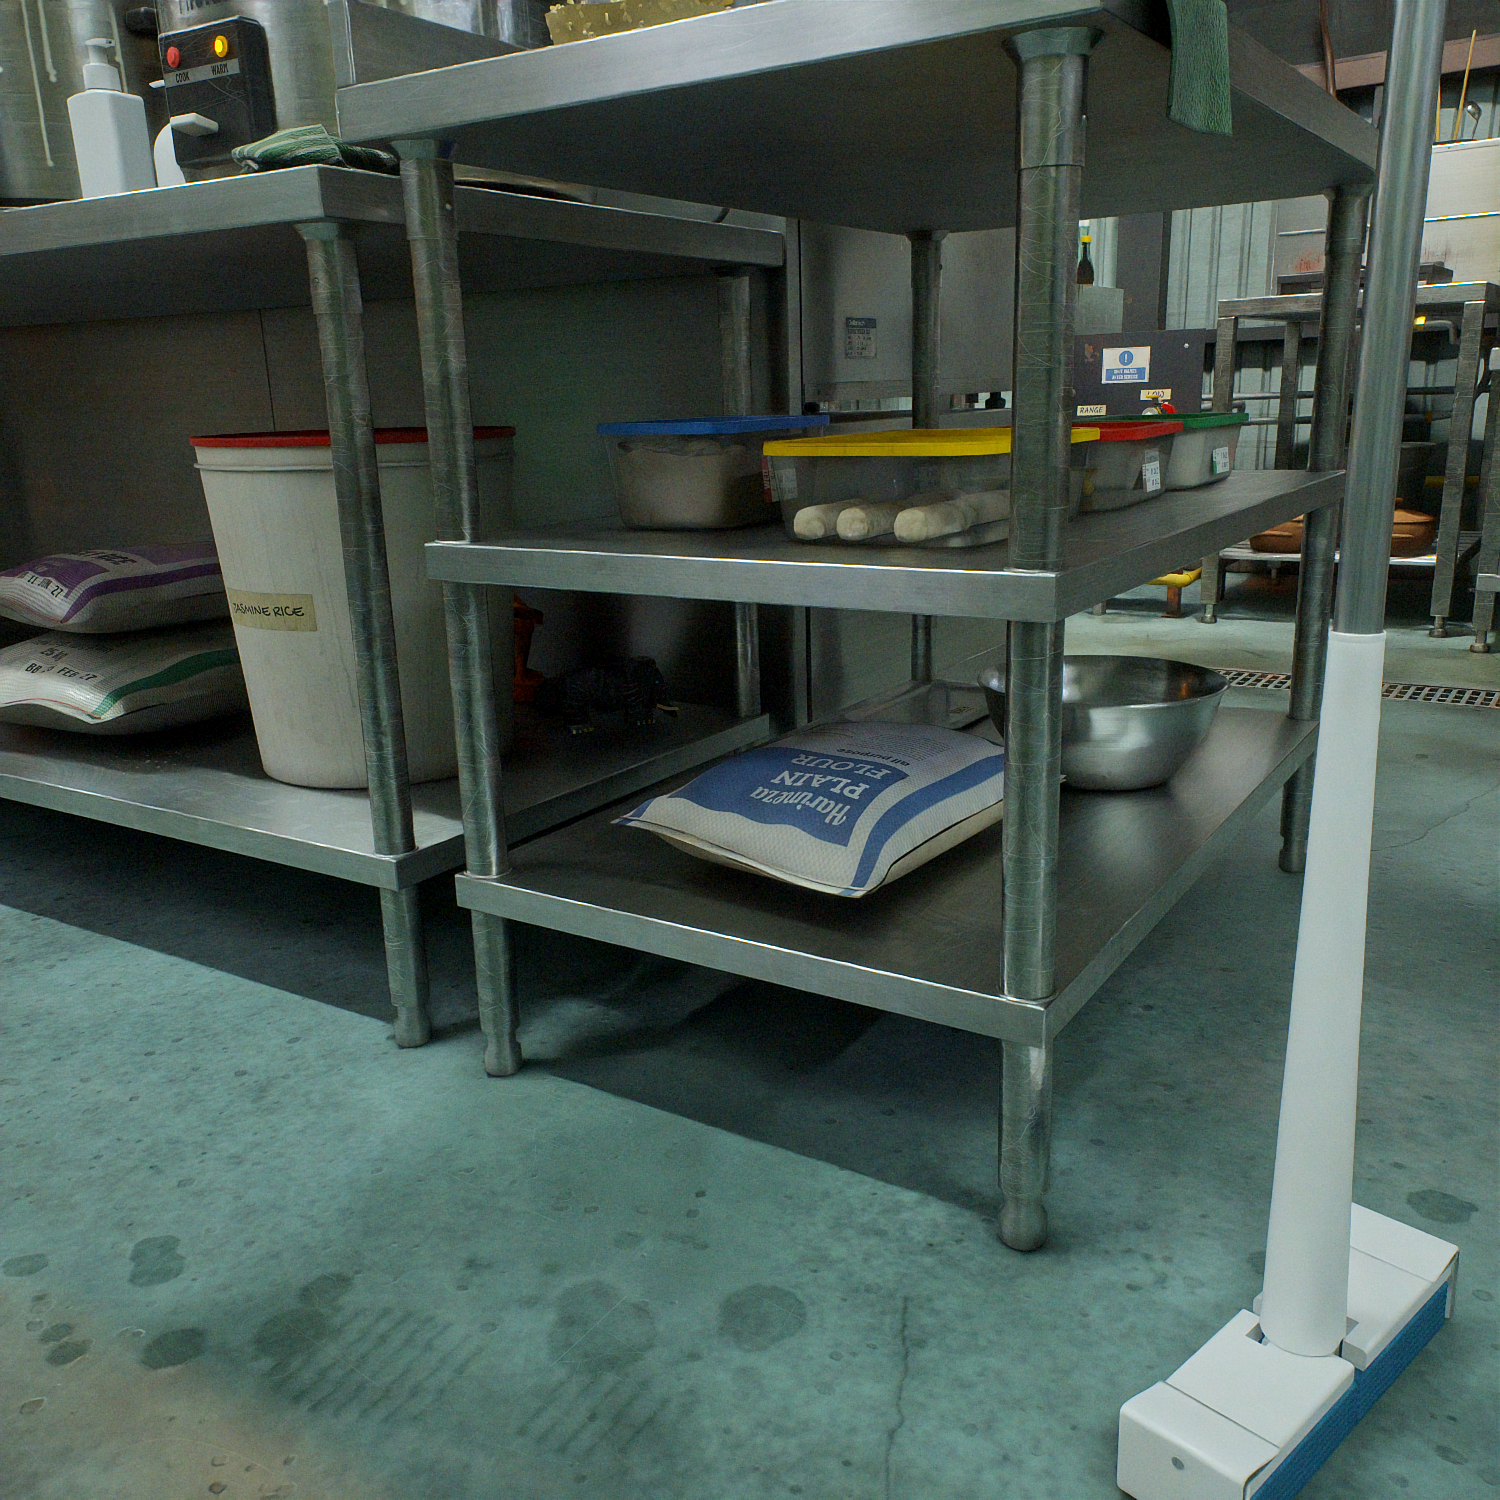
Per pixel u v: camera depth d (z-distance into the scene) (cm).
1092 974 101.9
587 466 192.7
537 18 138.5
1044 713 89.7
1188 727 137.3
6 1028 141.9
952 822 118.1
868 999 101.7
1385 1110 118.1
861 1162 112.2
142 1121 122.6
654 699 177.0
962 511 107.9
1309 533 163.3
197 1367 91.5
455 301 110.8
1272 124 112.3
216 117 133.3
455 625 116.8
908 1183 109.1
